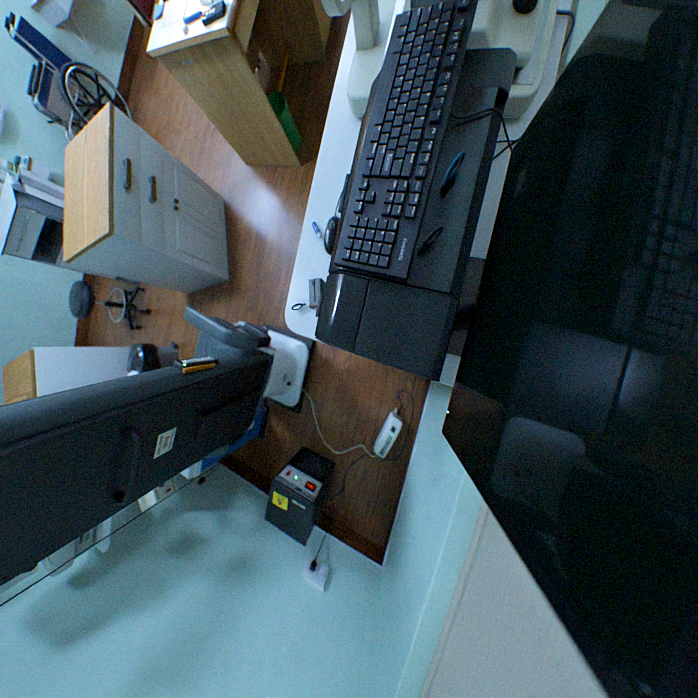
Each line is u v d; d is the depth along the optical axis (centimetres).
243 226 166.1
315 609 92.1
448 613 51.0
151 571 85.5
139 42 214.7
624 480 9.7
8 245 121.9
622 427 10.4
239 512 125.5
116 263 119.6
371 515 133.3
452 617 49.1
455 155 30.1
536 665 26.9
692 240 9.0
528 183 25.9
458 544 52.3
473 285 43.9
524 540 14.6
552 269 18.4
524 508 15.3
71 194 106.9
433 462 78.1
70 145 109.2
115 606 71.7
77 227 103.7
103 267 120.9
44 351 129.4
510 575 36.0
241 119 123.4
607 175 14.5
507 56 28.2
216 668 67.0
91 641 61.8
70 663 55.9
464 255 31.7
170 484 84.3
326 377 143.3
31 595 64.8
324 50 145.9
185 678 62.6
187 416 58.3
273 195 157.7
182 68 100.6
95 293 233.4
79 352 147.0
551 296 17.8
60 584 70.7
